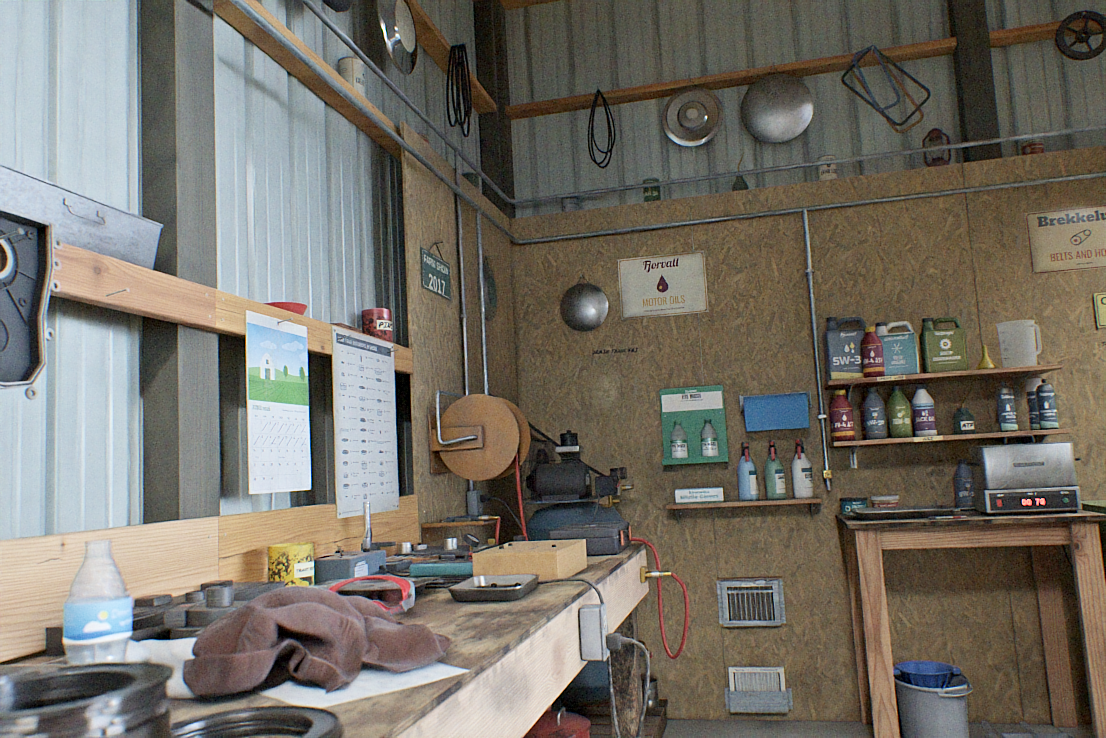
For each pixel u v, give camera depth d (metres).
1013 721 3.719
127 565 1.638
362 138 3.135
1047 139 4.034
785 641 3.958
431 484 3.142
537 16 4.674
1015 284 3.879
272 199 2.504
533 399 4.335
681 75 4.460
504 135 4.544
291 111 2.674
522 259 4.417
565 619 1.675
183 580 1.788
